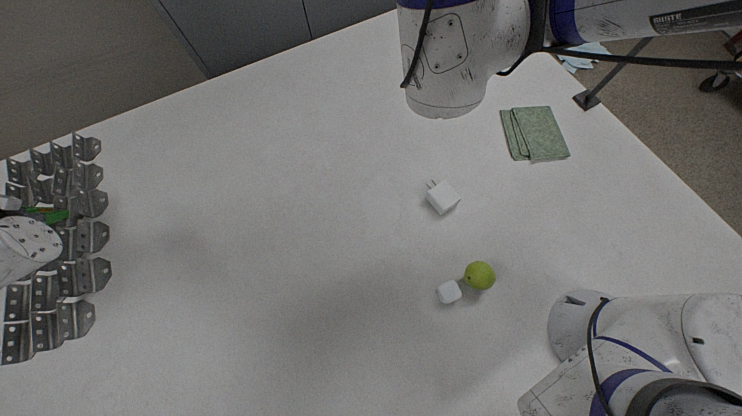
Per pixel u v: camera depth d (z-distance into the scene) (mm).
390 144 788
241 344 606
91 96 1310
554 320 596
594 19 240
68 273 650
